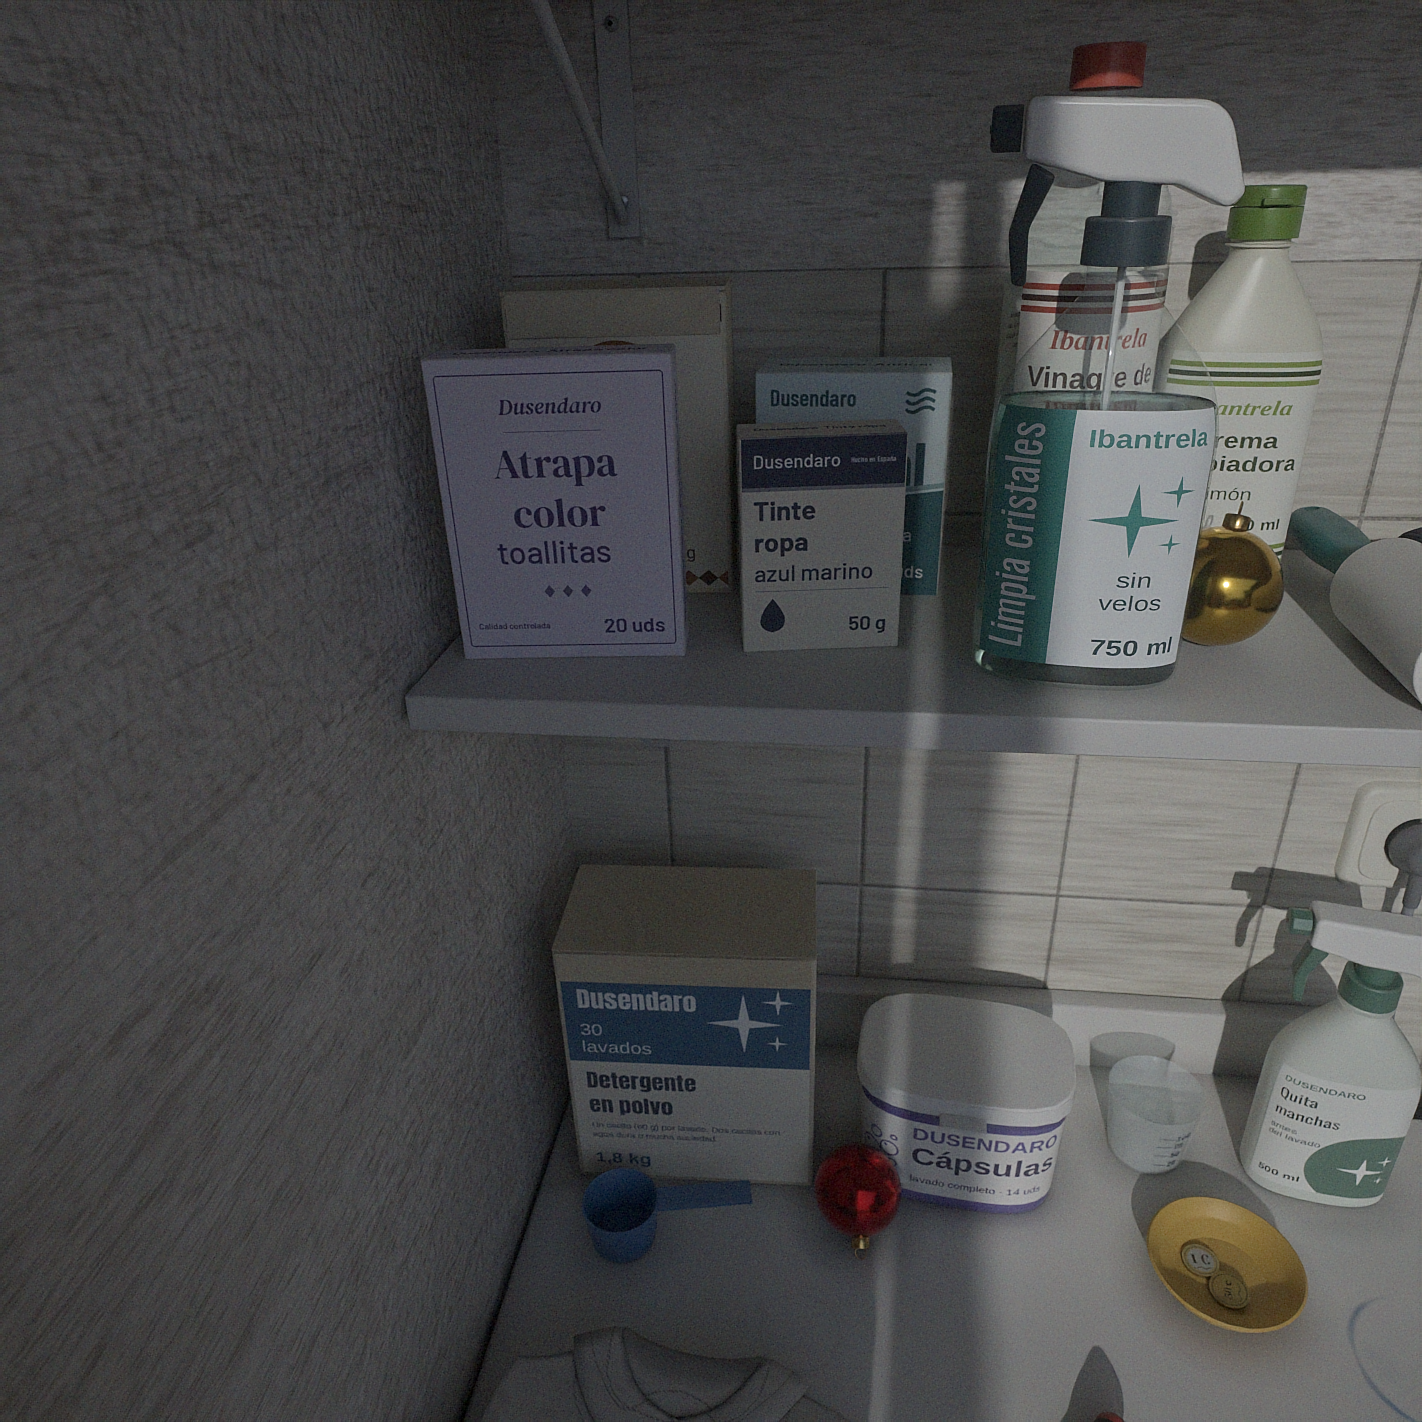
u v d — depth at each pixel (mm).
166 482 335
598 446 492
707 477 590
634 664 532
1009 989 842
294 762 418
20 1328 285
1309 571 624
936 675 510
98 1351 316
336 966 458
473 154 582
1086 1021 827
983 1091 690
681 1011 687
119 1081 322
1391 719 456
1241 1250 691
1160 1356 635
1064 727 468
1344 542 564
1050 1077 699
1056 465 446
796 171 605
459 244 567
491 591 527
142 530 325
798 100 589
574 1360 601
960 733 476
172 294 334
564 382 480
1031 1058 715
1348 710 465
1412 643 449
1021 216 426
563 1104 838
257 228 380
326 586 439
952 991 842
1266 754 461
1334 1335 643
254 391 382
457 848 595
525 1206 745
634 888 729
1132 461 437
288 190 399
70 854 299
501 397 483
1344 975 668
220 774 369
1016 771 761
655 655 540
